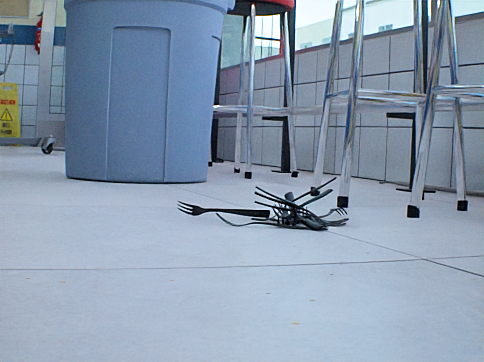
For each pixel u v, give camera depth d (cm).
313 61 312.6
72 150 194.2
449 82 219.3
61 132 577.0
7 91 628.4
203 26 192.1
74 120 192.4
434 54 124.2
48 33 565.0
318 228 102.4
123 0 181.6
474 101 160.6
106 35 183.6
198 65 192.6
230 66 441.3
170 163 190.5
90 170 189.6
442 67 223.0
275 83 352.6
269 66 360.0
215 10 196.2
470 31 208.0
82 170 191.3
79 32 188.4
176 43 186.5
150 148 188.0
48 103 570.8
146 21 182.7
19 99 657.5
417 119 170.1
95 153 188.3
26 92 659.5
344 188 142.5
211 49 198.5
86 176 190.5
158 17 183.3
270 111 245.7
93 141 188.2
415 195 126.9
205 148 202.8
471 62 208.2
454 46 145.4
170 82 187.3
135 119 186.1
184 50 188.3
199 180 201.1
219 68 379.1
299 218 107.6
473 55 207.1
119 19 182.4
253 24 237.2
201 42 192.3
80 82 189.2
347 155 142.5
